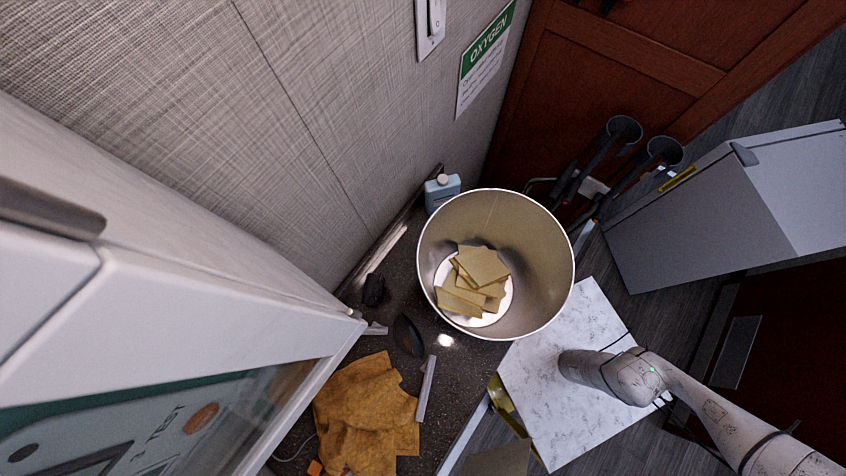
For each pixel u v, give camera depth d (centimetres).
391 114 48.5
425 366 70.5
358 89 38.5
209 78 23.3
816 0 46.4
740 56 57.7
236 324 13.1
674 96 70.3
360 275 76.0
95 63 17.6
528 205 54.0
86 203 9.4
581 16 68.2
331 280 66.7
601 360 67.4
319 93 33.5
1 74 15.0
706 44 59.4
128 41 18.3
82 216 6.7
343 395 62.8
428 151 71.6
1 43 14.4
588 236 183.3
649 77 70.3
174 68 21.0
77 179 10.9
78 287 6.9
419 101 53.9
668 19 59.9
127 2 17.3
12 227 5.7
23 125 12.2
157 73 20.4
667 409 152.3
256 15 23.4
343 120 39.5
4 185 5.4
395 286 76.9
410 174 70.3
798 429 99.8
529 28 77.5
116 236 8.7
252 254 23.4
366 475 60.8
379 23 35.0
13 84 15.5
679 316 167.0
